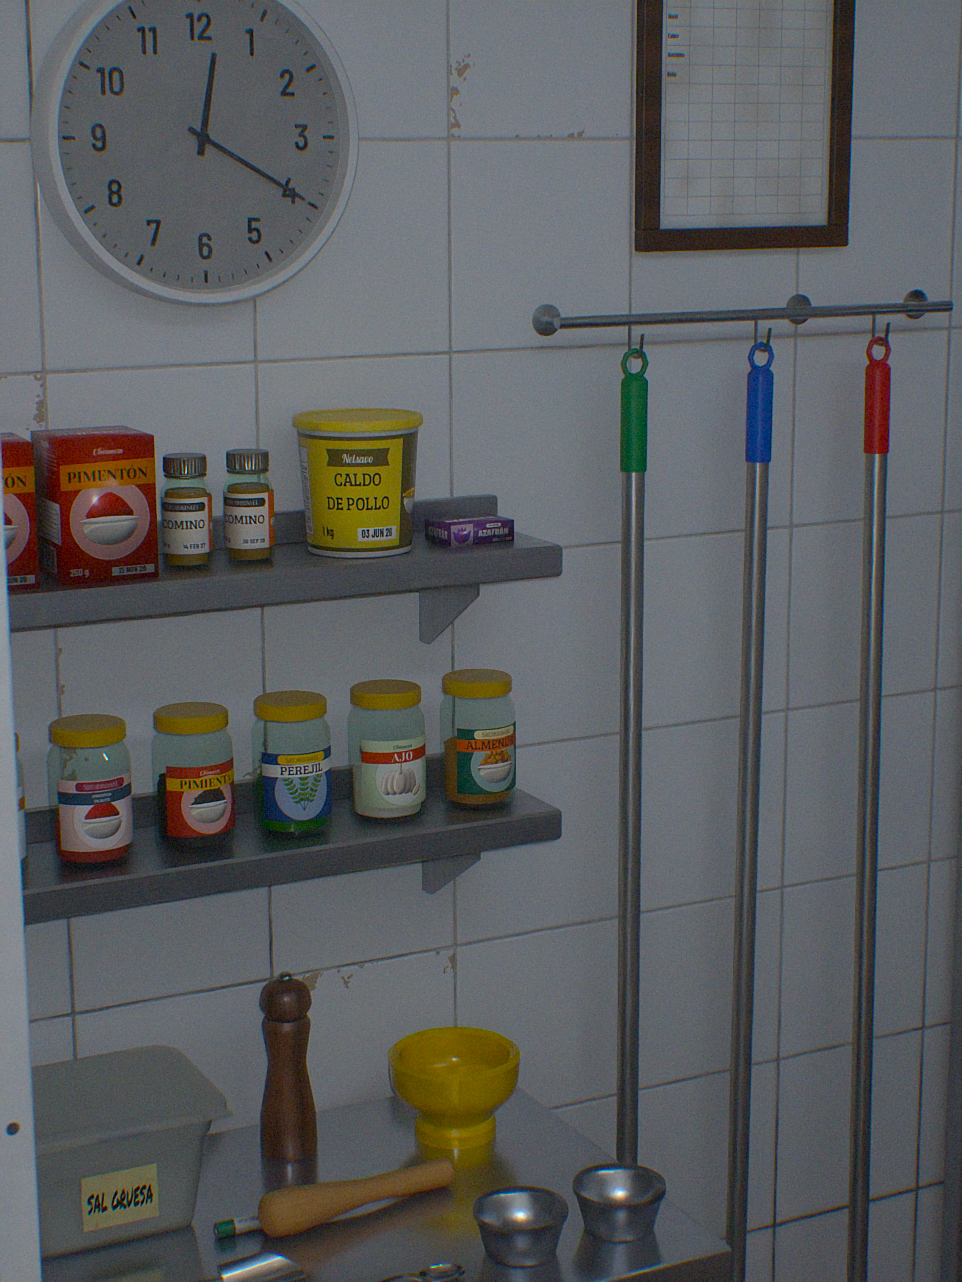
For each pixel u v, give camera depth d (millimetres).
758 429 2314
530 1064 2416
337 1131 2234
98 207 2003
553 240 2245
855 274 2416
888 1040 2639
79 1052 2176
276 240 2085
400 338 2189
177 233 2041
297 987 2152
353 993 2301
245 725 2191
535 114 2210
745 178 2323
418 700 2147
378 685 2162
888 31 2378
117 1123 1960
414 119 2153
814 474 2441
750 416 2316
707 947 2494
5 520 1919
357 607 2222
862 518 2481
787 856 2521
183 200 2037
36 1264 1394
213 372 2109
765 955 2533
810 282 2392
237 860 2049
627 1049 2386
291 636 2196
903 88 2400
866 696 2441
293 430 2157
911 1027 2651
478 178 2195
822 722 2508
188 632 2146
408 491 2088
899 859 2595
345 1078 2316
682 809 2444
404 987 2328
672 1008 2488
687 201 2297
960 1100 2646
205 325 2097
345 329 2161
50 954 2144
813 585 2468
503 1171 2145
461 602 2166
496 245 2217
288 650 2197
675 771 2431
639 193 2267
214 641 2160
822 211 2373
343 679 2230
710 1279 1989
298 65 2061
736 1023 2464
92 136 1988
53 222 2015
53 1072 2074
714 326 2348
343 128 2088
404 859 2127
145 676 2135
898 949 2620
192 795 2049
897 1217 2697
